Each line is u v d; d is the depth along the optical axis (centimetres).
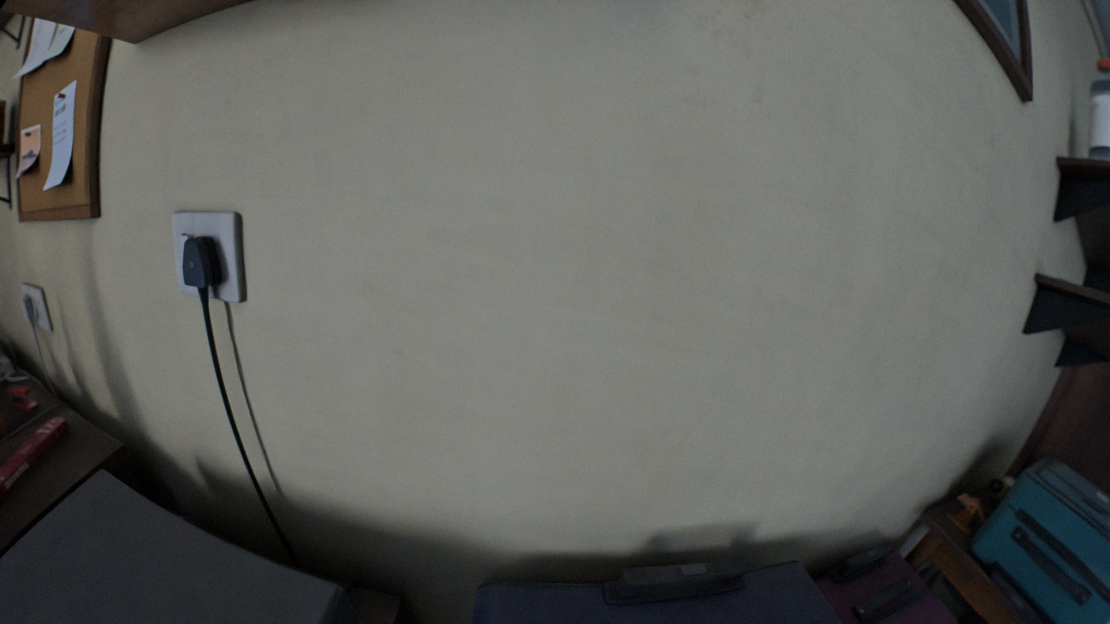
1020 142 19.6
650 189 23.0
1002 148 20.4
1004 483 47.4
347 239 22.5
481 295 25.1
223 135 17.4
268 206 20.5
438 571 38.7
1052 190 22.2
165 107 14.6
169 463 30.2
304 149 19.4
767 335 28.3
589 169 22.2
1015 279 29.1
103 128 12.5
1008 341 34.6
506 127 20.7
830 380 31.2
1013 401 44.2
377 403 28.0
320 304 24.2
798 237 25.0
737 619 28.0
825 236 25.0
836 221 24.5
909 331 30.0
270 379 26.3
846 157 22.2
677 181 22.9
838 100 20.2
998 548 27.1
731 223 24.3
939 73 17.7
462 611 44.0
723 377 29.6
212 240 19.8
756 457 34.3
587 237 24.1
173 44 12.1
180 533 18.0
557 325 26.5
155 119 14.7
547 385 28.5
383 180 21.2
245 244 21.4
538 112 20.4
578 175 22.4
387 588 40.9
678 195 23.3
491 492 32.9
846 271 26.4
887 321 29.1
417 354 26.5
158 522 17.3
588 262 24.8
